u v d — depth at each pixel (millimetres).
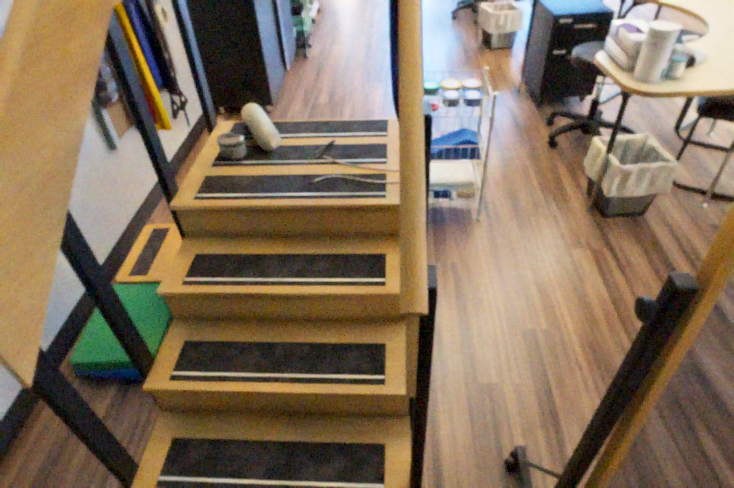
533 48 3320
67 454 1600
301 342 1532
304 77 3918
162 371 1474
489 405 1668
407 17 859
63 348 1905
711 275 607
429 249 2286
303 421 1492
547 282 2090
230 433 1473
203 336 1569
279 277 1541
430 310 787
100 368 1775
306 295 1494
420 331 824
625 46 1912
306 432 1465
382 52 4261
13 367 918
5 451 1607
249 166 1770
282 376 1440
